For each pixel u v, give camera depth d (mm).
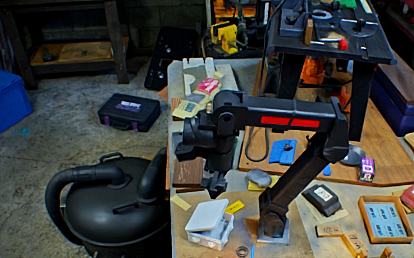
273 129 1383
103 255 1601
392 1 3000
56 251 2027
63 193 2335
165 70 3229
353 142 1379
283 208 967
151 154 2644
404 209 1170
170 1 3345
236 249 1030
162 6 3370
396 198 1181
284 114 766
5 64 2952
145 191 1512
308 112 771
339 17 1342
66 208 1559
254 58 1843
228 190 1198
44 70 3096
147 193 1518
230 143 821
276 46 1140
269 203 952
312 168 877
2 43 2854
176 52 3248
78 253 2029
